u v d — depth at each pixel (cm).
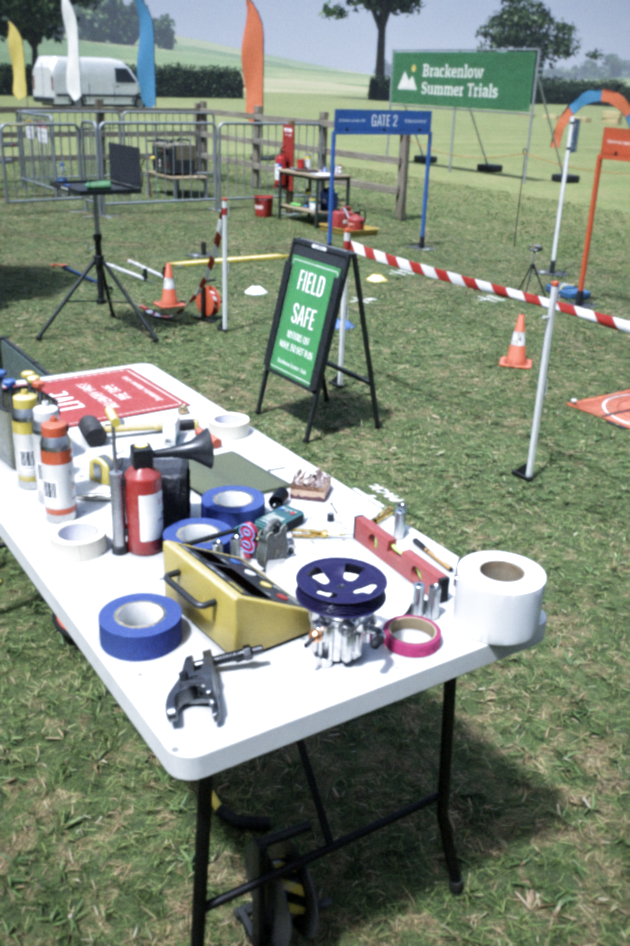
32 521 196.1
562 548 353.2
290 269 458.0
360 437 455.6
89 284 753.1
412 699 263.6
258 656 153.3
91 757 236.5
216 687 142.1
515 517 374.2
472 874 205.4
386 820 183.8
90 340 602.7
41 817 216.7
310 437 453.2
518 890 201.7
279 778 231.9
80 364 552.8
